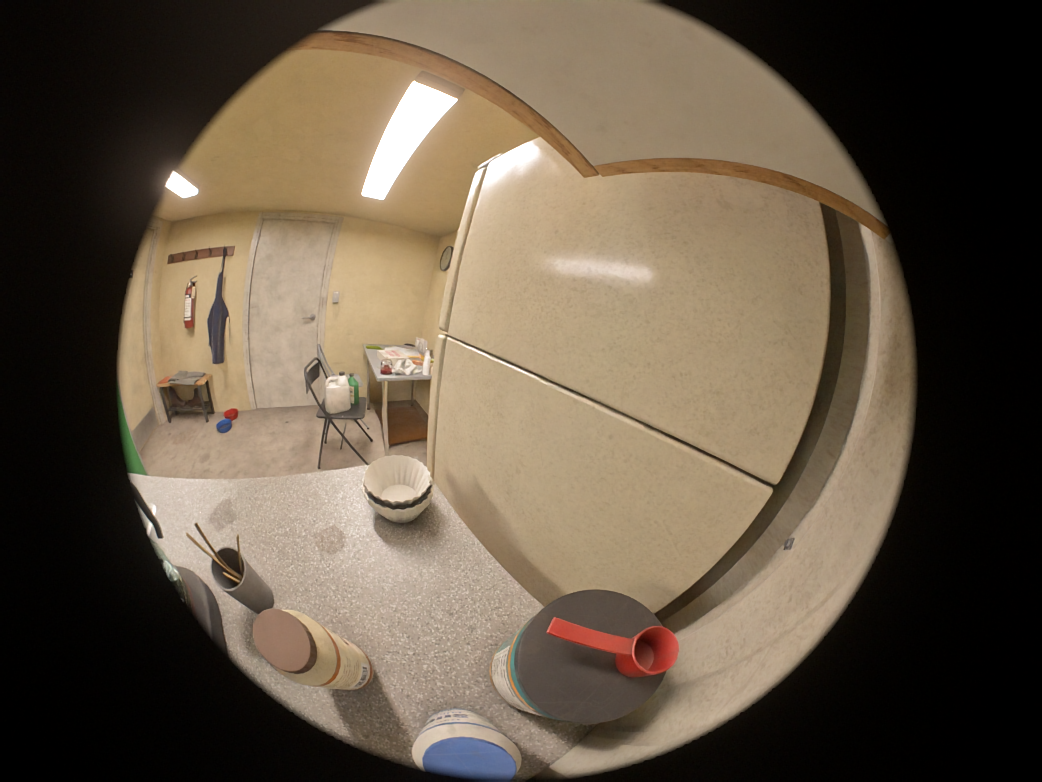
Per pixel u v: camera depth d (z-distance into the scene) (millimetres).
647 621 97
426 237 2177
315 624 53
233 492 154
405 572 227
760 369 122
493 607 209
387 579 204
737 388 140
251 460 858
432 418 587
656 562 181
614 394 235
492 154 747
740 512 123
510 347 353
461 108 425
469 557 288
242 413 1172
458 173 941
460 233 469
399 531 295
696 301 165
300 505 241
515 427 350
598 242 234
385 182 900
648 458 205
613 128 84
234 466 694
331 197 1033
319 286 1589
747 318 129
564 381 283
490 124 527
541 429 312
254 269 986
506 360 364
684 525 166
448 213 1567
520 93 68
